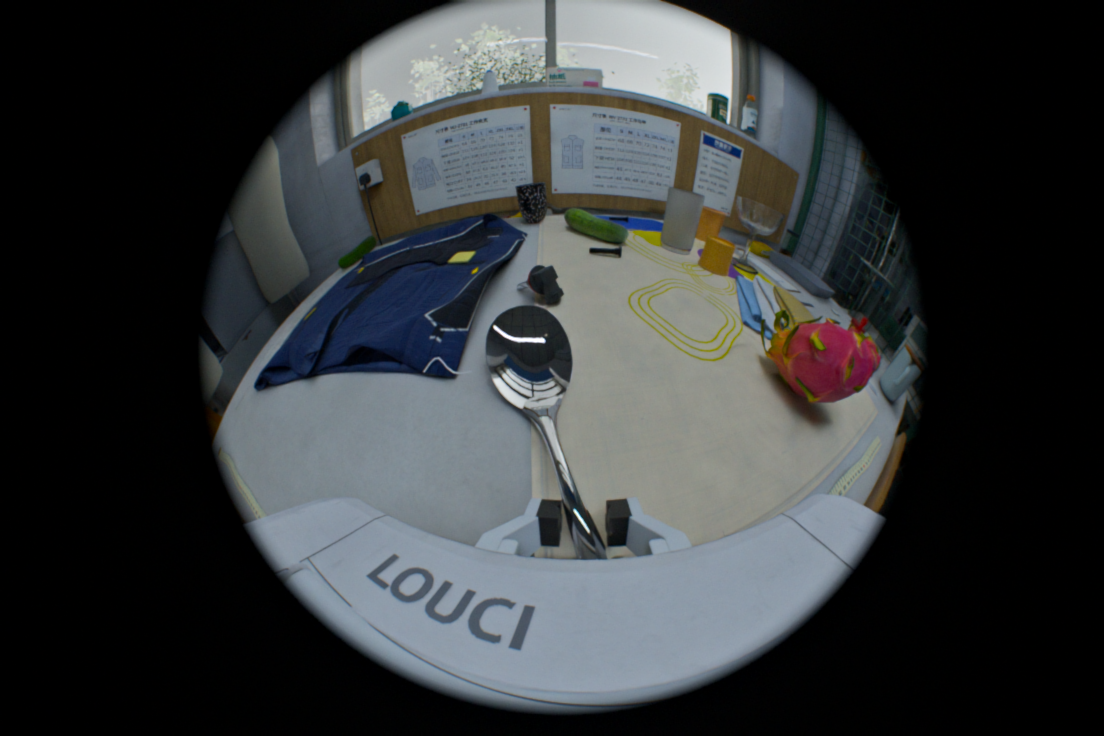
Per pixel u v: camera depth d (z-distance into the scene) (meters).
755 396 0.140
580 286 0.254
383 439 0.119
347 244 0.575
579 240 0.380
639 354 0.176
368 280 0.305
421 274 0.274
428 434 0.127
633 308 0.222
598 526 0.090
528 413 0.133
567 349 0.163
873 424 0.081
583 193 0.600
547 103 0.377
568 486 0.088
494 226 0.440
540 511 0.078
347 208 0.475
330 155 0.327
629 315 0.214
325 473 0.089
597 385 0.155
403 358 0.163
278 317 0.455
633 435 0.128
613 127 0.437
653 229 0.475
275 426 0.098
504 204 0.606
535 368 0.161
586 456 0.119
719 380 0.154
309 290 0.650
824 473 0.077
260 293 0.333
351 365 0.165
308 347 0.164
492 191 0.567
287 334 0.219
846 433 0.091
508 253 0.330
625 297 0.237
